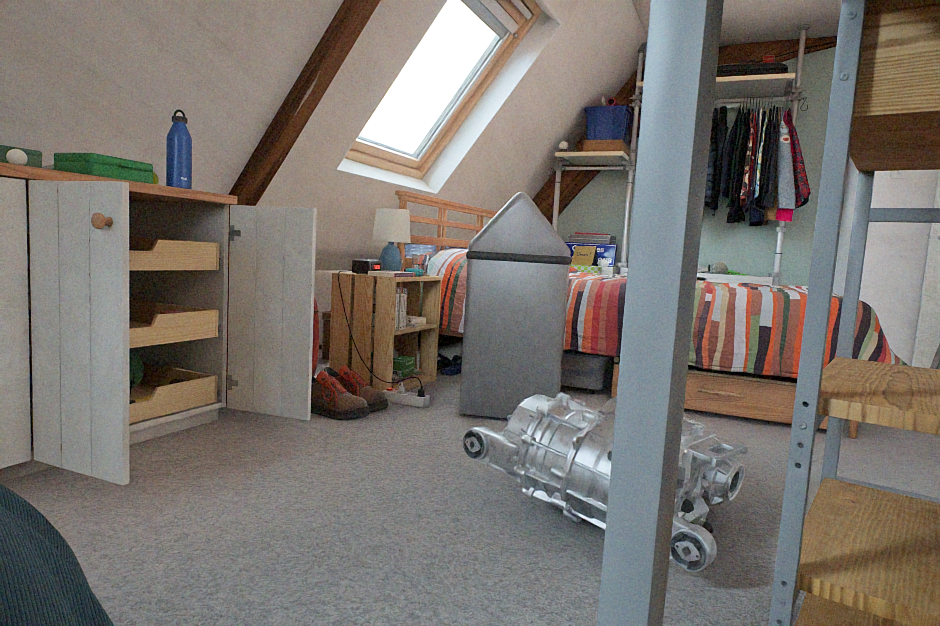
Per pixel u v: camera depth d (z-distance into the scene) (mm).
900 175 4000
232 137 2490
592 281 2717
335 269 3923
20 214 1421
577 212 5591
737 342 2414
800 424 713
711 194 4680
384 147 3735
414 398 2423
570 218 5621
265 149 2608
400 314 2627
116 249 1331
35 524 468
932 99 646
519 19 3733
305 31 2371
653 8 244
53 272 1418
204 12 2012
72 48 1794
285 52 2374
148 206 2140
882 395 750
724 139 4573
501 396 2269
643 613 259
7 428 1440
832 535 857
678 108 240
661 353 249
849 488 1050
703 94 240
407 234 2833
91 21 1779
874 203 4076
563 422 1402
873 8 672
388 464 1762
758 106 4933
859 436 2370
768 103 4621
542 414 1429
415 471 1719
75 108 1930
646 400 253
